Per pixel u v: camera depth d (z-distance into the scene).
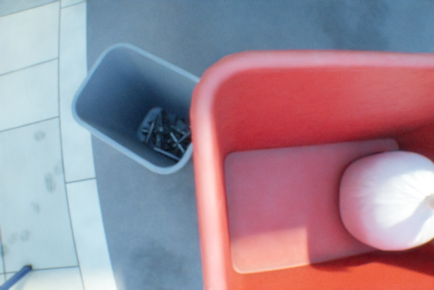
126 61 0.692
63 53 1.092
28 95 1.062
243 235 0.829
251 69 0.302
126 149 0.581
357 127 0.656
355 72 0.316
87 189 1.002
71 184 1.005
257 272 0.806
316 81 0.343
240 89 0.355
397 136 0.845
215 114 0.326
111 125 0.800
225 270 0.267
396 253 0.754
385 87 0.372
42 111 1.051
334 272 0.713
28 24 1.120
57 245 0.966
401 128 0.719
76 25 1.114
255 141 0.734
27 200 0.992
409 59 0.299
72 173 1.011
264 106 0.437
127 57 0.673
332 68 0.306
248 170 0.860
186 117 0.973
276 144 0.810
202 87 0.290
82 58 1.087
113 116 0.810
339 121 0.577
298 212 0.840
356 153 0.870
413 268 0.630
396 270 0.638
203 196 0.273
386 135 0.823
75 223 0.981
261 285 0.705
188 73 0.608
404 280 0.577
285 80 0.336
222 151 0.681
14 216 0.980
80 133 1.036
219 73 0.292
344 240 0.825
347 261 0.777
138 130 1.033
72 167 1.015
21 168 1.012
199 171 0.279
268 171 0.860
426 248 0.722
